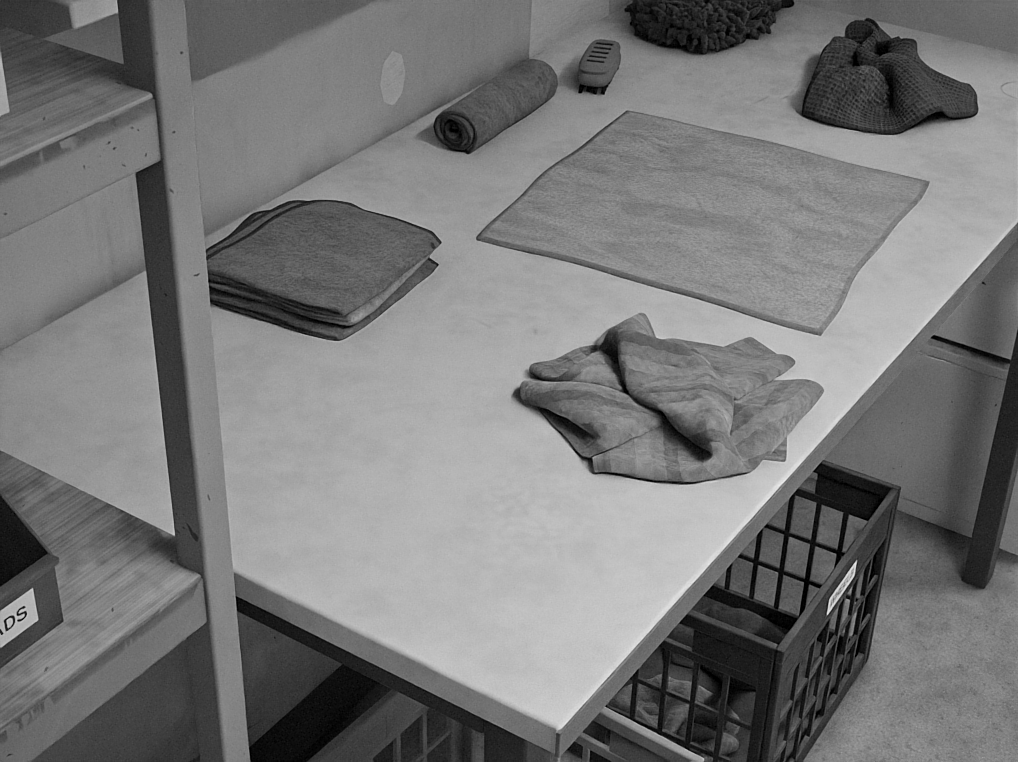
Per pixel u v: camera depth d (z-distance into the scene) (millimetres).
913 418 2777
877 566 2417
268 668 2209
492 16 2160
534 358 1611
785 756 2257
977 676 2529
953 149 2050
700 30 2264
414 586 1318
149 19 981
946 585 2711
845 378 1595
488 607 1298
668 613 1303
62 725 1130
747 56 2292
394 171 1955
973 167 2007
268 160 1862
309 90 1884
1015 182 1974
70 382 1554
